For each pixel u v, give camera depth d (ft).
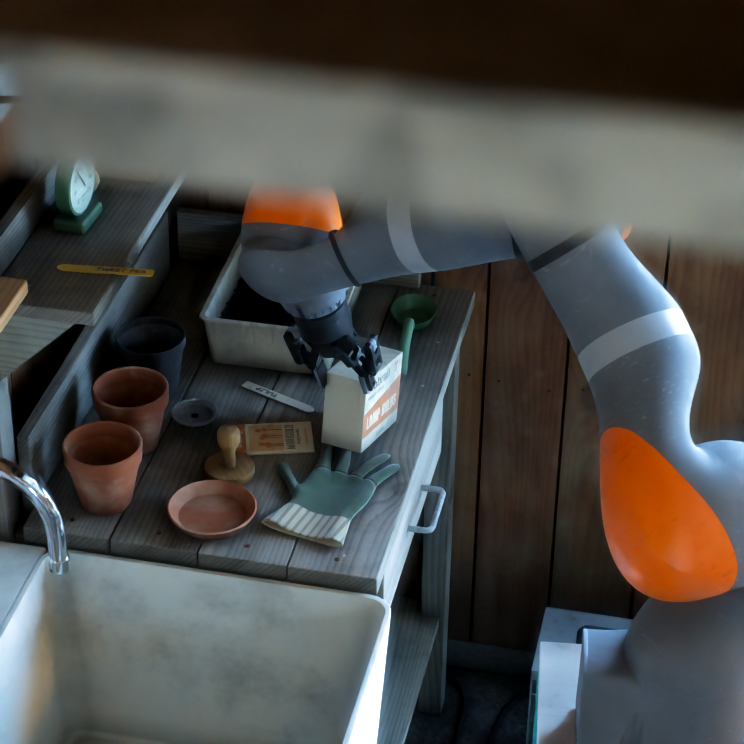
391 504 9.601
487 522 12.337
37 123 0.904
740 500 7.743
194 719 9.714
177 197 11.574
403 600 12.361
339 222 8.952
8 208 9.457
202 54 0.751
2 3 0.785
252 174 0.895
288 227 8.789
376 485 9.671
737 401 11.512
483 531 12.380
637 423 7.870
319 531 9.383
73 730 9.861
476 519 12.386
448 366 10.559
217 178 0.900
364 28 0.771
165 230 11.100
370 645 9.274
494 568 12.513
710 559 7.711
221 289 10.657
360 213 8.601
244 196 11.476
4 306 8.426
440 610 12.200
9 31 0.765
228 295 10.789
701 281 11.154
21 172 9.562
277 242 8.765
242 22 0.774
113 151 0.904
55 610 9.506
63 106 0.897
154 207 9.450
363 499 9.563
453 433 11.535
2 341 8.967
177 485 9.699
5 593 9.141
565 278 8.030
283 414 10.187
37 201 9.271
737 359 11.367
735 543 7.726
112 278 8.934
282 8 0.785
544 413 11.831
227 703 9.623
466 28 0.772
